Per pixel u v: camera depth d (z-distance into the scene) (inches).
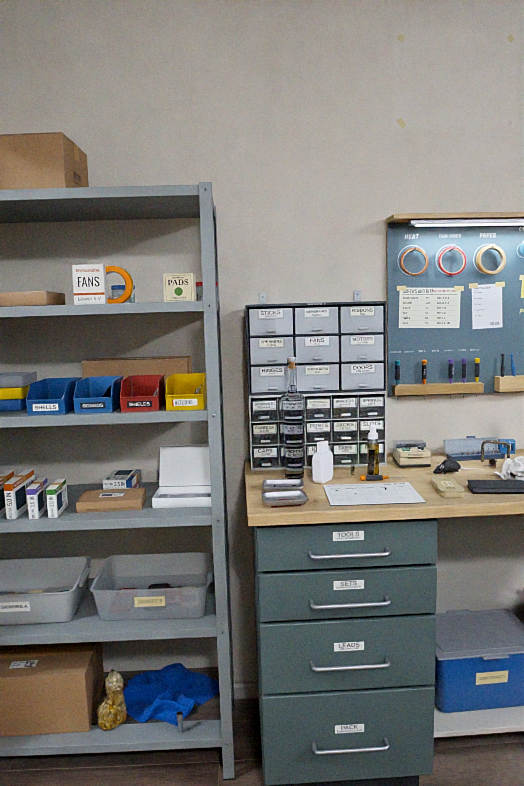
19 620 71.59
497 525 87.23
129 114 77.80
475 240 81.14
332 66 78.14
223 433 81.56
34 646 78.80
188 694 80.64
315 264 81.32
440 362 83.07
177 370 75.48
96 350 81.49
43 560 81.08
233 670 87.20
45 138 64.79
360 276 81.79
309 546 62.86
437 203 80.99
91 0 75.79
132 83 77.32
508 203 81.40
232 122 78.50
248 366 76.29
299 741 65.71
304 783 69.46
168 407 67.59
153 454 83.66
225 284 81.13
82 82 77.03
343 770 66.42
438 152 80.13
